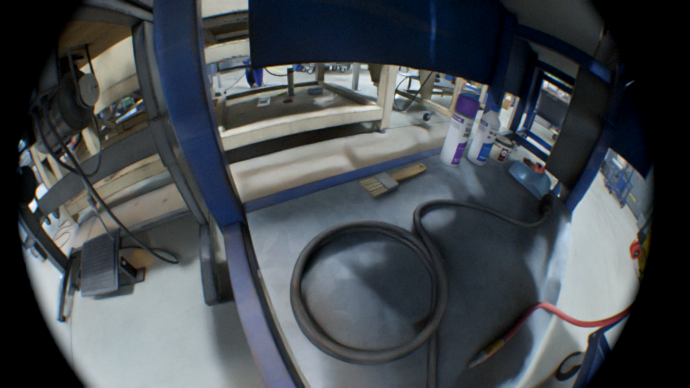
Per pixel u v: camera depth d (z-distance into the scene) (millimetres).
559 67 504
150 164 641
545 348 217
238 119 1066
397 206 374
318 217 347
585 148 284
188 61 158
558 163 423
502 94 555
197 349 305
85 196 432
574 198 344
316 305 229
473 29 368
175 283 435
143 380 154
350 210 363
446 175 463
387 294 241
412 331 198
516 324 161
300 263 249
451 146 469
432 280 244
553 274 212
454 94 1224
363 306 229
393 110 1687
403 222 343
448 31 349
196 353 295
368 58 330
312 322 192
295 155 1003
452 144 464
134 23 142
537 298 188
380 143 1140
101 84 295
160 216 575
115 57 283
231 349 331
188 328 342
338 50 296
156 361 226
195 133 218
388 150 1079
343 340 193
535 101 982
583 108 245
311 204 371
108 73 297
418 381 143
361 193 400
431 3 280
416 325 203
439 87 1523
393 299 235
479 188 428
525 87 751
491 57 480
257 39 226
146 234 549
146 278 414
